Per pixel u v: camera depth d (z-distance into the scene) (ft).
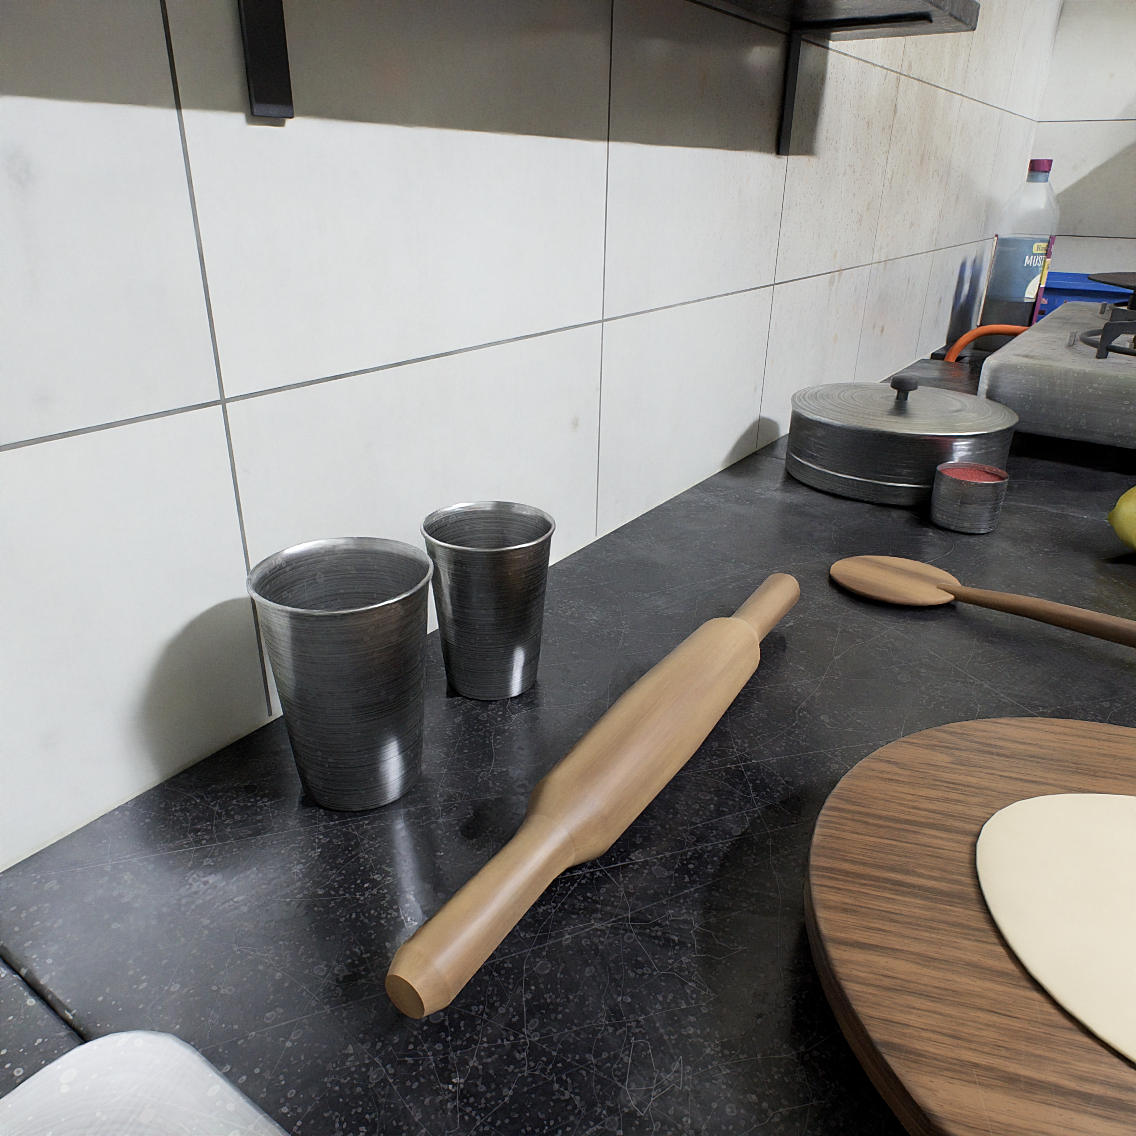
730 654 1.394
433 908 1.053
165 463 1.160
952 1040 0.768
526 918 1.041
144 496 1.147
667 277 2.132
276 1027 0.903
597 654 1.622
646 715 1.205
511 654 1.433
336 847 1.147
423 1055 0.877
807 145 2.625
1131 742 1.184
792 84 2.400
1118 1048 0.755
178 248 1.102
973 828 1.022
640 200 1.948
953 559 2.053
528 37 1.526
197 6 1.047
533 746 1.356
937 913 0.902
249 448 1.263
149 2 1.001
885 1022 0.784
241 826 1.182
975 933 0.879
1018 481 2.600
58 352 1.014
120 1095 0.829
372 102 1.289
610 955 0.992
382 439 1.477
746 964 0.983
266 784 1.264
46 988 0.944
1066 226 5.513
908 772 1.118
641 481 2.284
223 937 1.009
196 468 1.200
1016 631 1.725
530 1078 0.855
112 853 1.132
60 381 1.024
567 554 2.068
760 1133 0.809
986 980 0.827
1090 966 0.827
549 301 1.765
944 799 1.069
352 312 1.356
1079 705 1.482
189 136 1.078
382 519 1.525
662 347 2.198
